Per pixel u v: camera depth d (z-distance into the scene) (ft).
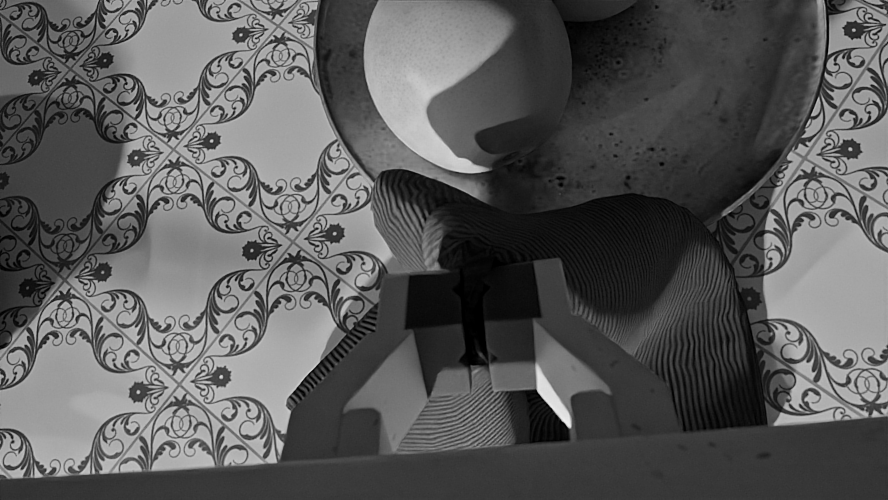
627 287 0.531
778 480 0.238
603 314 0.501
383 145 0.784
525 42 0.614
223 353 0.799
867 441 0.247
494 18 0.604
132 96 0.904
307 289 0.805
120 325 0.825
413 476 0.260
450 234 0.437
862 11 0.802
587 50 0.820
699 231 0.664
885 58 0.784
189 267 0.832
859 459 0.240
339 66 0.810
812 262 0.739
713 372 0.709
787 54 0.748
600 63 0.814
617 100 0.797
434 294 0.386
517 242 0.427
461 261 0.405
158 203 0.859
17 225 0.878
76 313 0.836
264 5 0.912
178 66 0.906
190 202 0.853
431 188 0.539
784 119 0.722
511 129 0.641
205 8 0.923
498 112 0.626
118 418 0.796
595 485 0.246
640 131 0.778
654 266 0.583
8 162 0.904
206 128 0.877
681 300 0.692
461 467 0.261
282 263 0.817
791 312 0.729
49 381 0.819
